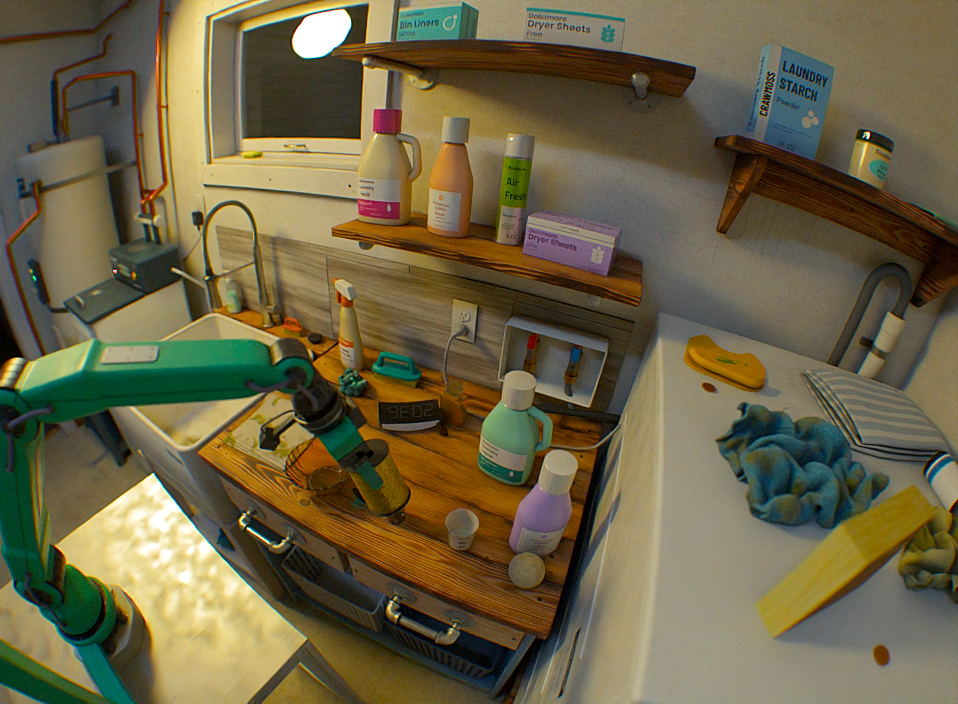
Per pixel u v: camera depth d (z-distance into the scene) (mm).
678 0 558
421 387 1107
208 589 551
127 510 625
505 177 737
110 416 1711
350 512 729
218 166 1121
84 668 314
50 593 272
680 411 516
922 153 478
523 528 651
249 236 1225
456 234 801
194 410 1325
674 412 513
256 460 793
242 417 897
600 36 529
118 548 545
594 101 719
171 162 1229
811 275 707
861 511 318
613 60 490
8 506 215
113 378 281
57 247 1075
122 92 1164
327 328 1280
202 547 619
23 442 225
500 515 774
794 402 563
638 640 266
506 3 669
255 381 383
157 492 691
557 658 559
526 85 748
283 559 1129
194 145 1144
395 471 594
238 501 837
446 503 784
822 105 477
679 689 214
